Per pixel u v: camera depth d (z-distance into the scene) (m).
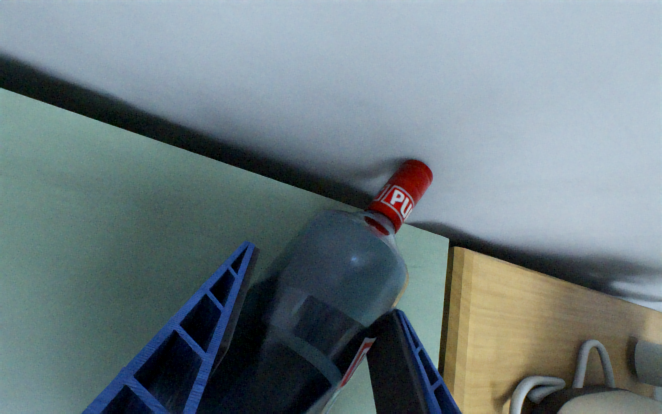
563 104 0.070
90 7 0.068
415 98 0.078
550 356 0.187
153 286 0.084
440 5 0.052
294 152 0.129
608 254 0.203
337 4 0.055
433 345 0.137
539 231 0.179
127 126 0.135
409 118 0.088
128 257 0.082
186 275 0.088
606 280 0.312
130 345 0.080
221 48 0.073
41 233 0.073
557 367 0.190
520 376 0.168
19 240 0.071
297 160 0.138
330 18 0.059
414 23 0.056
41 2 0.069
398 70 0.069
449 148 0.101
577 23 0.051
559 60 0.058
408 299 0.132
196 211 0.092
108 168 0.081
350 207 0.121
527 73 0.063
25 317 0.070
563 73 0.061
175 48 0.076
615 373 0.233
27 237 0.072
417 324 0.133
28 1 0.070
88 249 0.077
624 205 0.120
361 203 0.191
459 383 0.147
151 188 0.086
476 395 0.148
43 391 0.070
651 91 0.062
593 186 0.108
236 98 0.094
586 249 0.200
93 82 0.101
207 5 0.061
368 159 0.122
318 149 0.121
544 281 0.193
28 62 0.096
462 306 0.156
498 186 0.124
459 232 0.221
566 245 0.200
